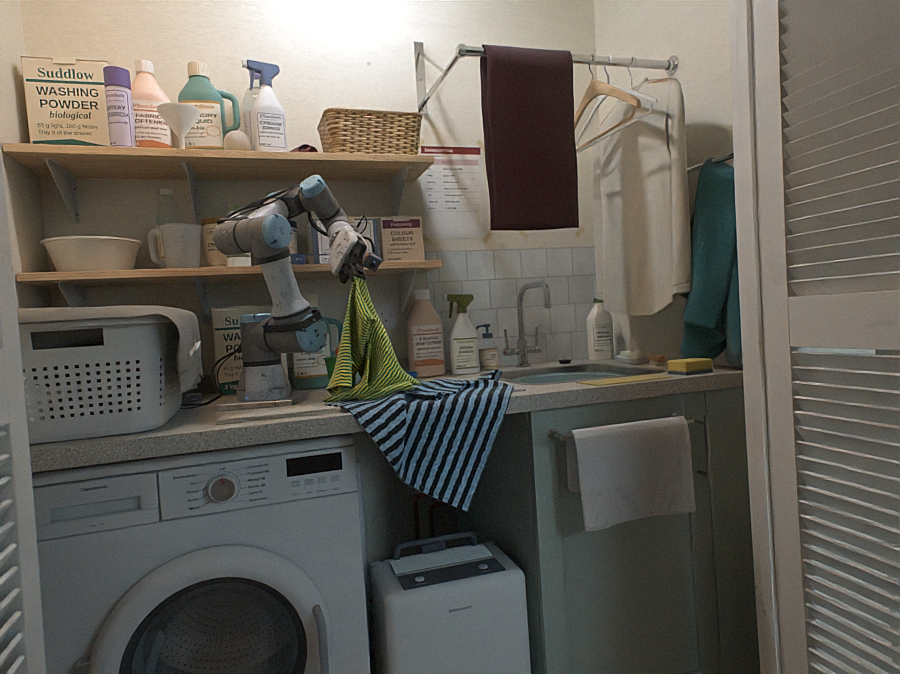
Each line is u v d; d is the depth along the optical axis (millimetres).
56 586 1122
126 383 1131
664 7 1803
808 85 1154
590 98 1716
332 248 1448
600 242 1946
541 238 2105
